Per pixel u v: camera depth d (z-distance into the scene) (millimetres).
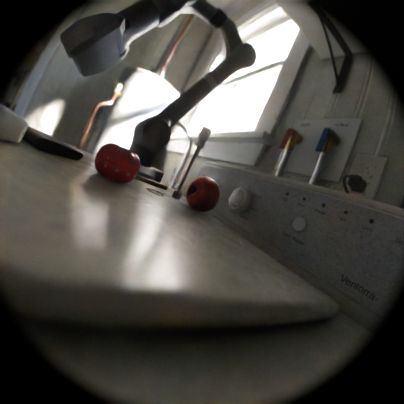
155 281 89
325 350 130
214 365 83
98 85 1535
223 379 77
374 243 244
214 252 173
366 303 225
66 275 65
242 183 515
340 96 489
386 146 362
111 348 70
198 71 1675
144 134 424
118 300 70
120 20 330
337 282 266
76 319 63
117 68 1561
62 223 97
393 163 342
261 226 418
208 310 92
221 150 868
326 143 442
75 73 1434
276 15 992
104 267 80
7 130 184
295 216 362
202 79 492
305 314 143
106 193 198
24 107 1320
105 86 1561
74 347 62
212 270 132
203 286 105
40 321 64
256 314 111
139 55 1604
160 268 102
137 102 1234
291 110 627
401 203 288
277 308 124
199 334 101
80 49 315
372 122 400
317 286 290
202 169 720
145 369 68
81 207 131
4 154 150
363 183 365
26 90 1291
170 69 1751
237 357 94
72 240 87
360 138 416
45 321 65
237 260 182
